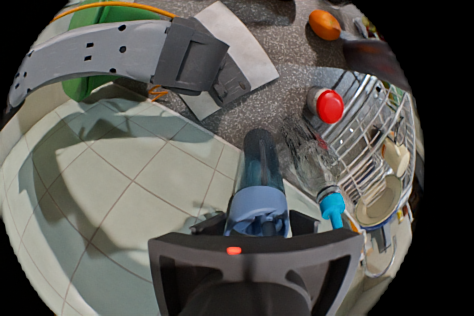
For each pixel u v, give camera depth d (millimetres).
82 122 164
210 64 102
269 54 171
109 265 84
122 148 181
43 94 79
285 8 90
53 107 128
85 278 57
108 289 65
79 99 121
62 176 102
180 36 71
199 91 134
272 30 136
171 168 203
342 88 147
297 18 97
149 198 158
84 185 119
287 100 216
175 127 271
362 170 223
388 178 124
